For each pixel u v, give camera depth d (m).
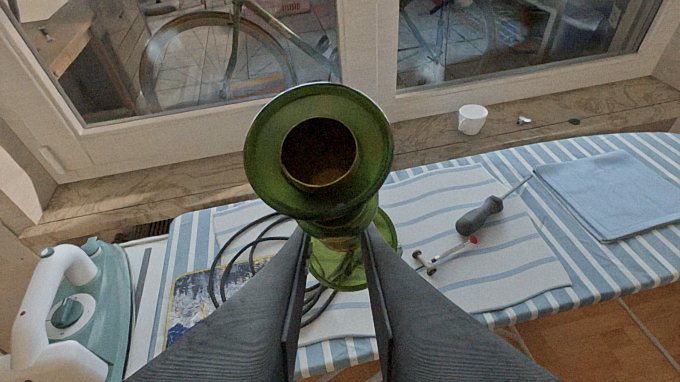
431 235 0.636
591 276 0.559
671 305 1.411
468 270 0.581
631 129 1.123
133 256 0.673
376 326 0.111
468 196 0.698
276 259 0.127
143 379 0.072
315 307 0.553
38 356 0.422
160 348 0.524
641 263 0.569
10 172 0.726
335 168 0.153
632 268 0.564
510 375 0.073
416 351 0.080
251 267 0.600
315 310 0.549
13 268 0.836
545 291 0.545
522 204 0.673
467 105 0.881
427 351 0.080
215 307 0.555
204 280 0.596
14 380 0.416
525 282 0.558
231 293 0.575
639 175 0.701
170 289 0.594
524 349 1.311
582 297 0.536
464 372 0.073
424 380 0.072
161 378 0.073
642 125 1.085
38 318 0.435
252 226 0.680
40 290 0.453
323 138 0.128
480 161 0.769
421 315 0.093
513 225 0.639
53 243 0.811
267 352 0.081
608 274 0.559
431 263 0.594
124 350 0.523
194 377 0.073
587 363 1.282
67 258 0.503
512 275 0.569
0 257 0.806
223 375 0.073
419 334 0.085
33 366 0.415
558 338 1.351
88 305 0.516
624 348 1.310
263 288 0.107
